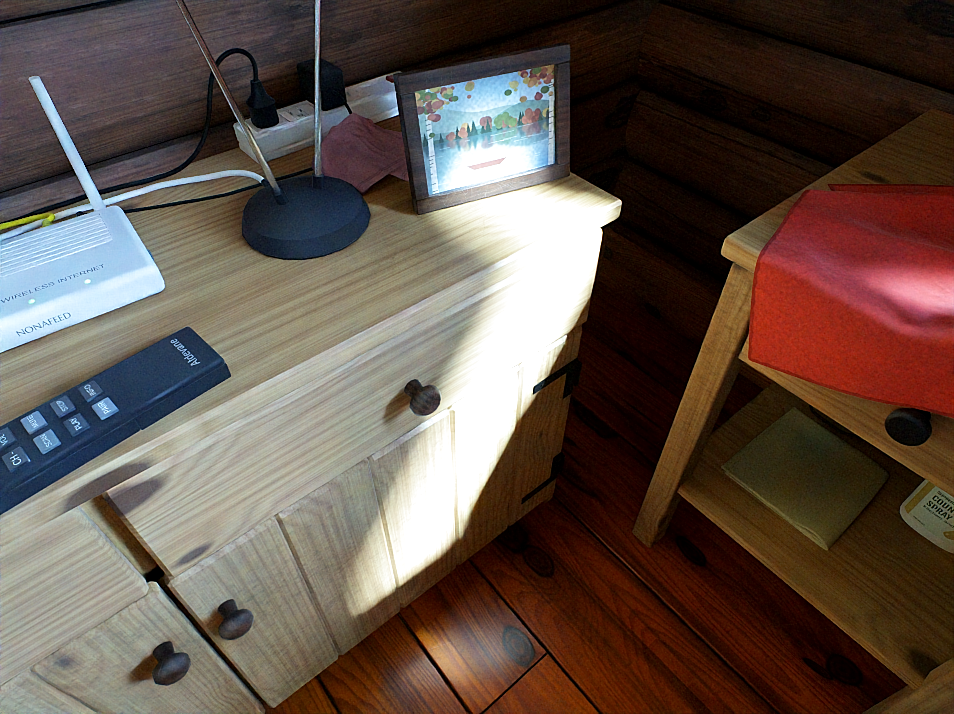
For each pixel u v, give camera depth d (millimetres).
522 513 973
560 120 639
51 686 507
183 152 747
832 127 942
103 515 462
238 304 538
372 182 657
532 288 624
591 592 968
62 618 467
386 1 785
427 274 565
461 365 621
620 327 1386
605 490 1095
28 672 482
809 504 864
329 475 583
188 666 560
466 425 698
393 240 602
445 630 929
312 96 725
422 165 601
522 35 988
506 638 921
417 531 771
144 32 645
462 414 678
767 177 1063
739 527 847
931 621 759
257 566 592
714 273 1268
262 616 650
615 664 895
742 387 1261
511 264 587
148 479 444
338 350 503
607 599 961
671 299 1338
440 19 847
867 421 596
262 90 677
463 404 668
